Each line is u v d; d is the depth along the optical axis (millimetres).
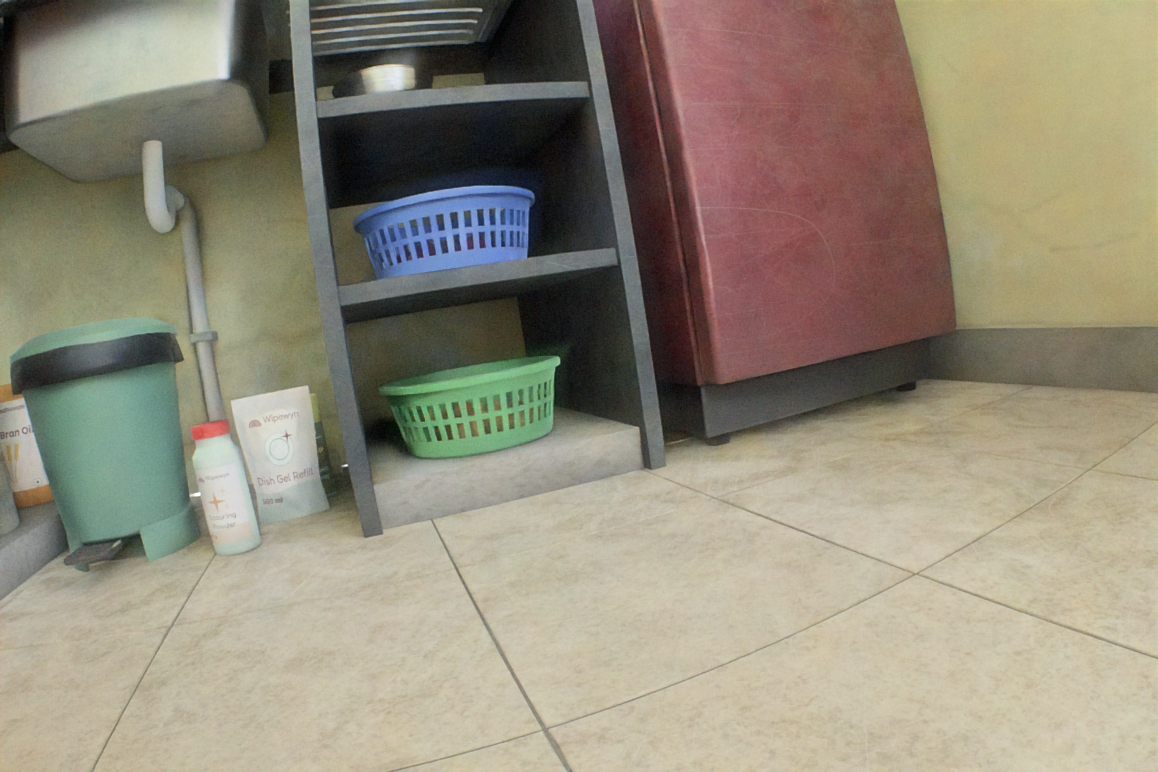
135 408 735
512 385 871
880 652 346
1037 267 905
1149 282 708
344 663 441
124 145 831
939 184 1069
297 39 697
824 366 1000
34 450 935
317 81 1180
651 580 526
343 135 810
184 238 1085
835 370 1009
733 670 367
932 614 372
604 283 921
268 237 1201
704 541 592
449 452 875
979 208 995
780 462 811
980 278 1027
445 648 453
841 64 918
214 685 411
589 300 988
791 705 318
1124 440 577
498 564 617
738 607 449
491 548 667
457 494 815
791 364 898
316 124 714
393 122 804
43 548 750
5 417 909
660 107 857
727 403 939
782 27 877
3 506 719
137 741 329
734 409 943
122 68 673
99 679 413
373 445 1096
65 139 727
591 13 826
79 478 689
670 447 1005
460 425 883
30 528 739
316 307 1242
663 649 409
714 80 838
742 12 851
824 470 740
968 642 328
